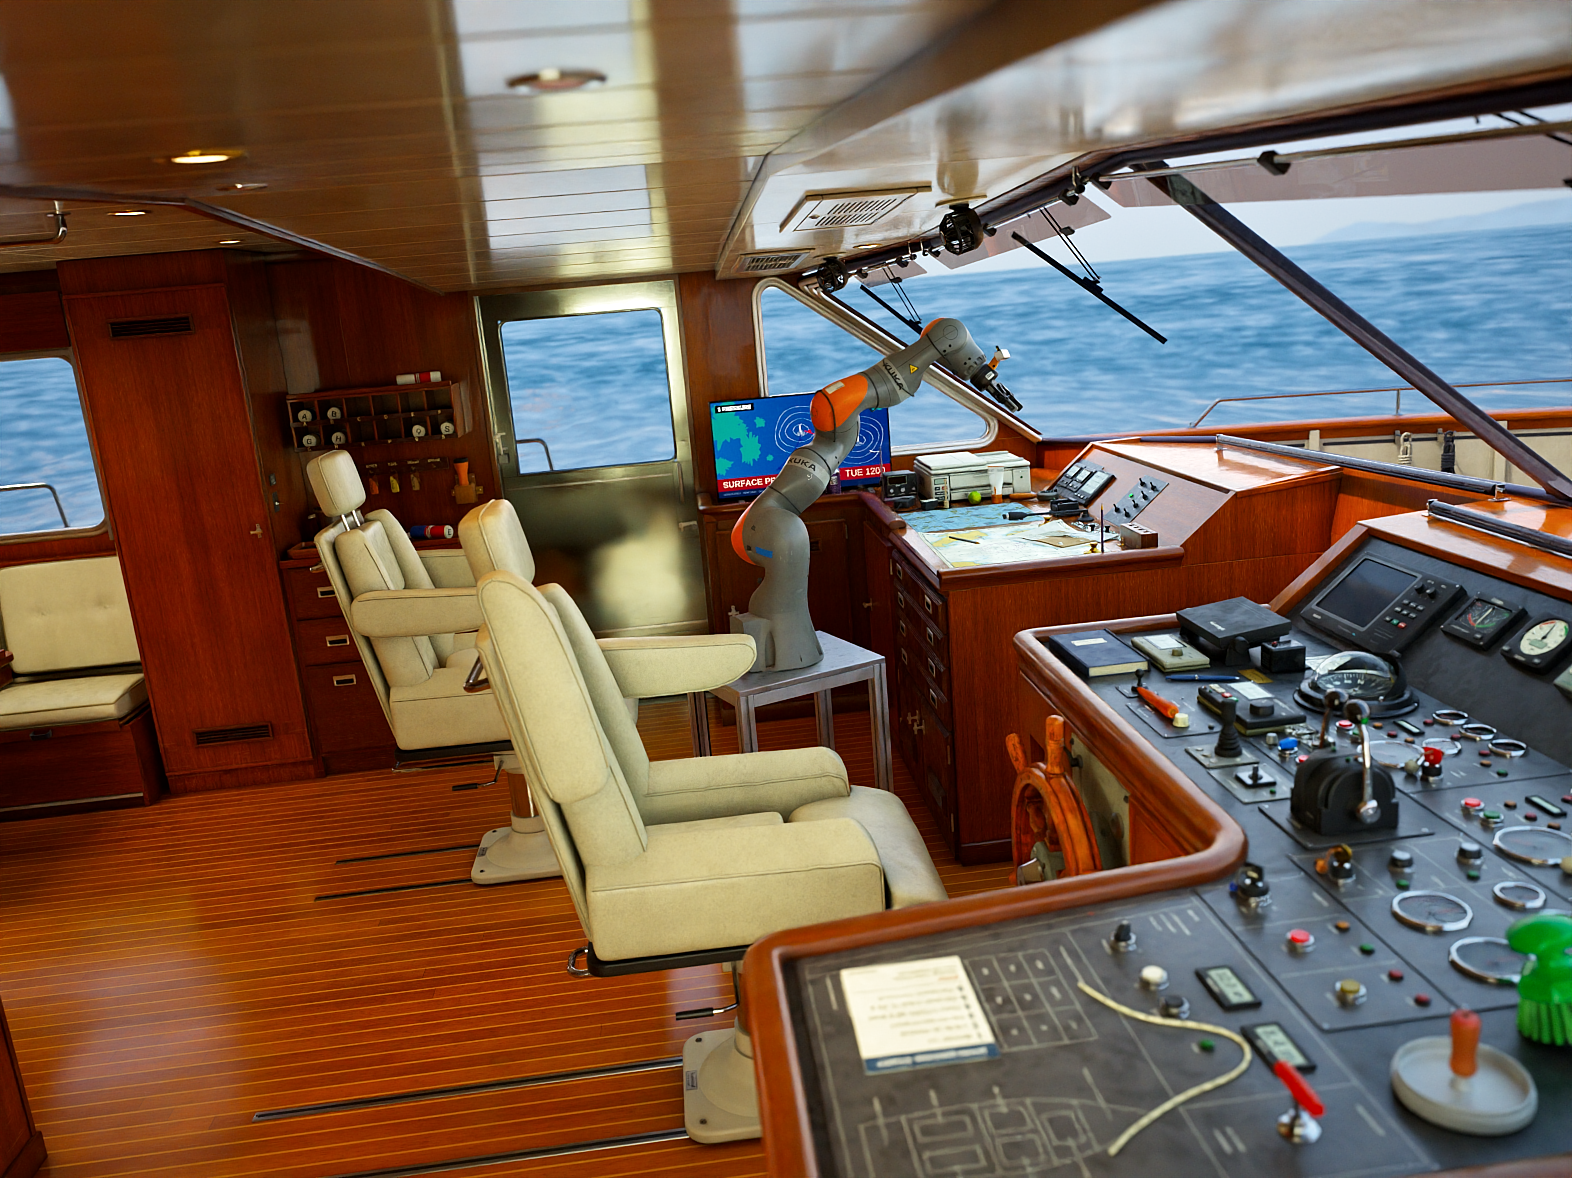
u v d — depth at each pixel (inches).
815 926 63.29
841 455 142.17
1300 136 70.10
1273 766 80.63
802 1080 51.75
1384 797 70.10
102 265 174.23
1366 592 104.35
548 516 210.46
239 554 184.59
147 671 187.25
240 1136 109.47
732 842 95.09
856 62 40.89
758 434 200.07
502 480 208.27
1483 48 35.81
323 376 198.76
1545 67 45.33
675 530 213.22
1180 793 75.67
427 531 192.08
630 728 108.85
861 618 201.27
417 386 192.92
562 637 86.57
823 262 185.89
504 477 208.19
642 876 93.30
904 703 172.87
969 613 141.02
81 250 158.37
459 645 160.26
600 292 202.77
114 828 181.52
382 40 29.20
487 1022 123.87
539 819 156.86
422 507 205.18
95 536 201.00
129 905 156.26
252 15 24.64
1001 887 142.31
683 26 30.69
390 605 138.30
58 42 26.01
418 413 193.62
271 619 187.32
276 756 192.34
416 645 143.60
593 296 202.80
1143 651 104.70
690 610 216.79
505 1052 118.60
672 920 93.80
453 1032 122.64
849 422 140.63
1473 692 87.57
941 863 149.33
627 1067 114.48
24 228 124.02
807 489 138.21
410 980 132.95
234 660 188.21
